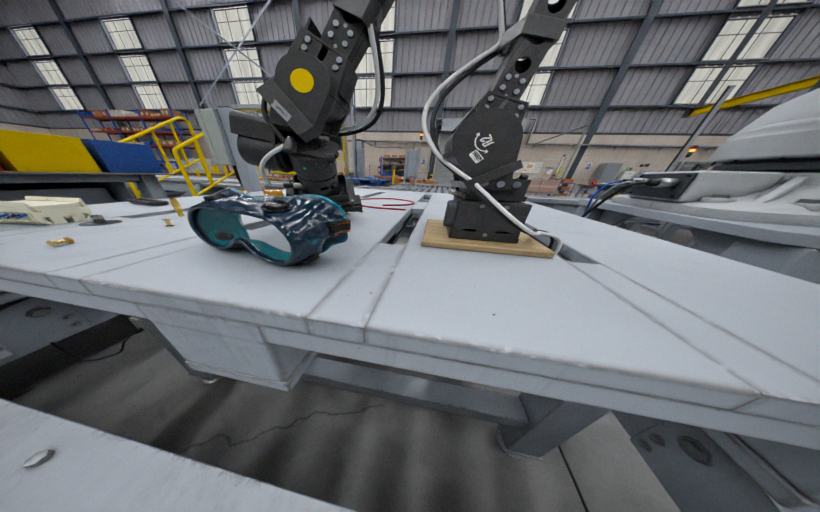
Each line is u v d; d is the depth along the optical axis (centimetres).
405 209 53.9
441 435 59.2
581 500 48.5
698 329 13.6
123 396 65.6
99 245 22.9
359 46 21.4
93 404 63.1
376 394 52.3
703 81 700.7
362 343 13.3
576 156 858.6
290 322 13.6
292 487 48.3
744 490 17.3
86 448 16.5
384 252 24.6
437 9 729.3
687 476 20.7
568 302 16.0
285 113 21.5
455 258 23.7
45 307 35.5
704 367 10.7
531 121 842.5
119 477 15.0
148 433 56.8
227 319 15.2
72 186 77.6
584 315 14.5
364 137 973.8
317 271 19.2
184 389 68.4
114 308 17.8
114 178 70.8
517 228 24.0
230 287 16.0
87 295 17.5
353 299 15.2
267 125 23.8
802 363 11.2
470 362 12.3
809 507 13.5
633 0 641.7
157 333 56.0
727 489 18.2
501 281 18.8
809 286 20.5
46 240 23.7
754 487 16.8
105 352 80.5
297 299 14.9
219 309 14.5
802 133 70.9
